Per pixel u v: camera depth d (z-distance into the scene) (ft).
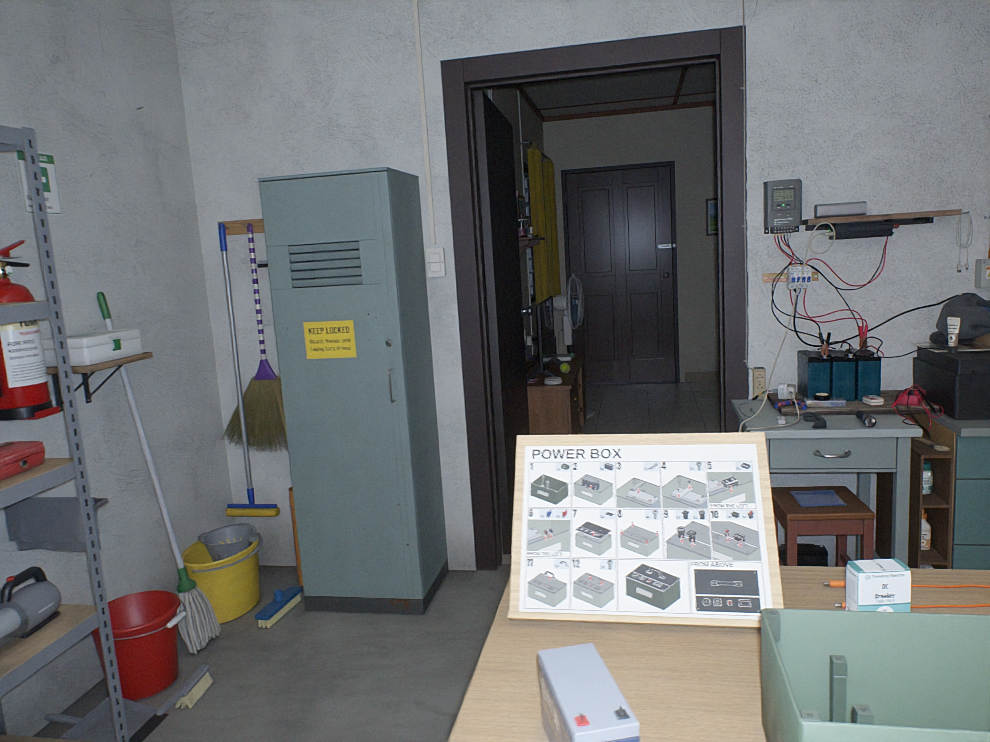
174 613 8.186
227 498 11.075
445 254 9.963
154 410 9.477
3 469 5.741
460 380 10.218
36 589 6.155
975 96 8.487
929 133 8.640
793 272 8.938
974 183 8.637
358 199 8.709
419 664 8.312
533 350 19.008
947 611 3.429
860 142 8.792
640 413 19.608
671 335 23.243
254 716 7.551
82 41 8.435
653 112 22.252
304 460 9.411
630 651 3.264
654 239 22.877
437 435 10.349
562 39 9.228
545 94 19.429
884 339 9.105
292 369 9.232
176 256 10.034
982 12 8.337
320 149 10.048
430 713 7.416
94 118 8.585
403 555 9.369
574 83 18.317
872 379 8.612
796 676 2.672
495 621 3.602
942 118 8.587
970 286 8.826
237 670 8.427
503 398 10.854
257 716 7.547
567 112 22.301
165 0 9.975
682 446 3.784
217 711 7.675
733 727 2.719
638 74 17.770
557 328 23.888
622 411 19.970
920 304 8.963
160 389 9.609
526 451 3.934
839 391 8.704
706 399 20.778
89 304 8.412
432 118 9.694
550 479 3.842
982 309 8.434
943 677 2.573
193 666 8.571
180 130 10.214
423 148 9.782
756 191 9.100
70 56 8.247
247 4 9.907
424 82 9.636
